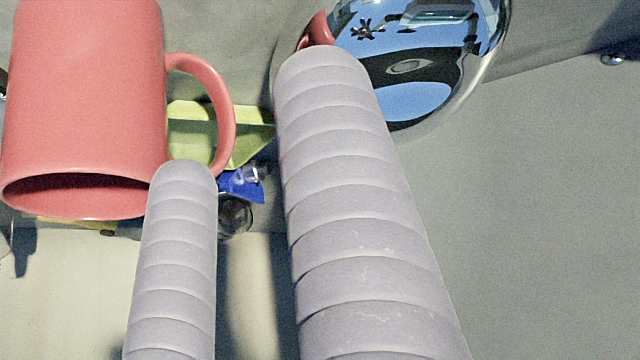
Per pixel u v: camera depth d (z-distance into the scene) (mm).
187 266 97
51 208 260
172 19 253
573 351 238
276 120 89
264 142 345
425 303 53
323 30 200
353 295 55
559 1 227
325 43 201
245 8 242
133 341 89
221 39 267
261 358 618
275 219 609
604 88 254
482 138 288
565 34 249
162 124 216
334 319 54
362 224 60
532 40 255
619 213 238
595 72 258
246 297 647
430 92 202
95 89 201
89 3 217
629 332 226
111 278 677
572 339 240
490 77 290
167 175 116
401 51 190
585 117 256
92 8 216
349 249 59
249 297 646
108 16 215
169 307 90
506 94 285
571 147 258
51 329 662
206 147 390
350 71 84
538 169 266
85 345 649
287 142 80
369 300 54
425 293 53
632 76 247
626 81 248
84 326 658
